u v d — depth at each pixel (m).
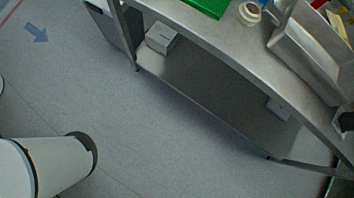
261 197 1.200
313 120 0.392
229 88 1.104
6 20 1.223
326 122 0.397
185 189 1.162
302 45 0.426
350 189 1.144
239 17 0.404
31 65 1.187
